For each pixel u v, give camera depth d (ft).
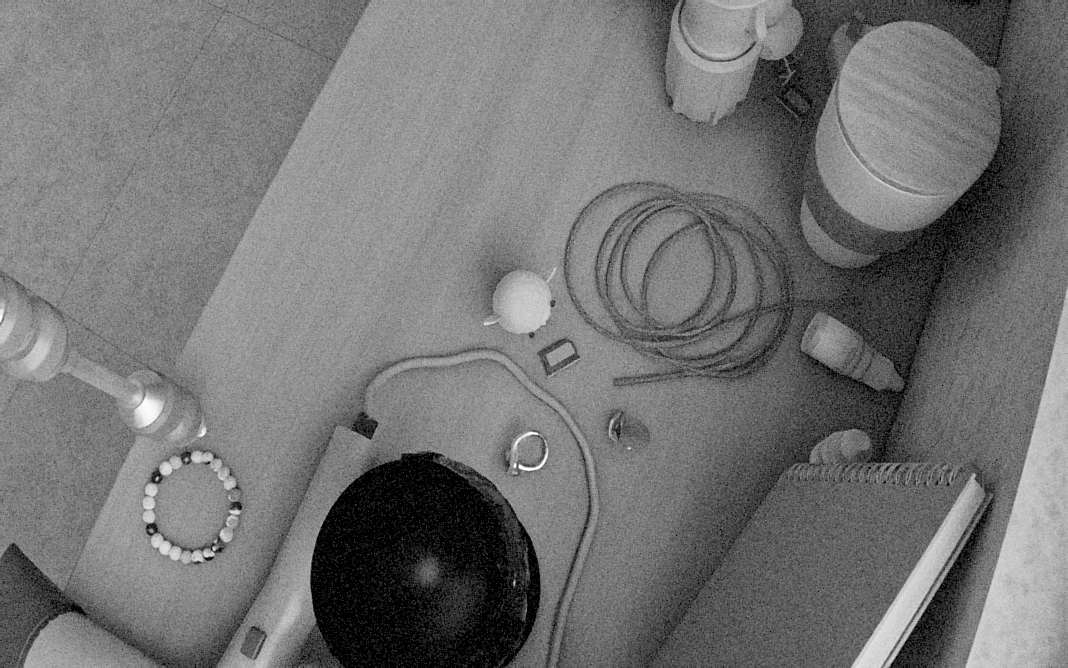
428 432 1.722
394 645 1.362
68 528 4.380
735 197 1.819
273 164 4.875
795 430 1.680
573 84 1.915
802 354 1.720
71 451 4.492
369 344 1.780
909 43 1.393
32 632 1.472
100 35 5.208
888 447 1.645
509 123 1.898
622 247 1.804
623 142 1.869
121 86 5.089
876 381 1.646
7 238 4.867
